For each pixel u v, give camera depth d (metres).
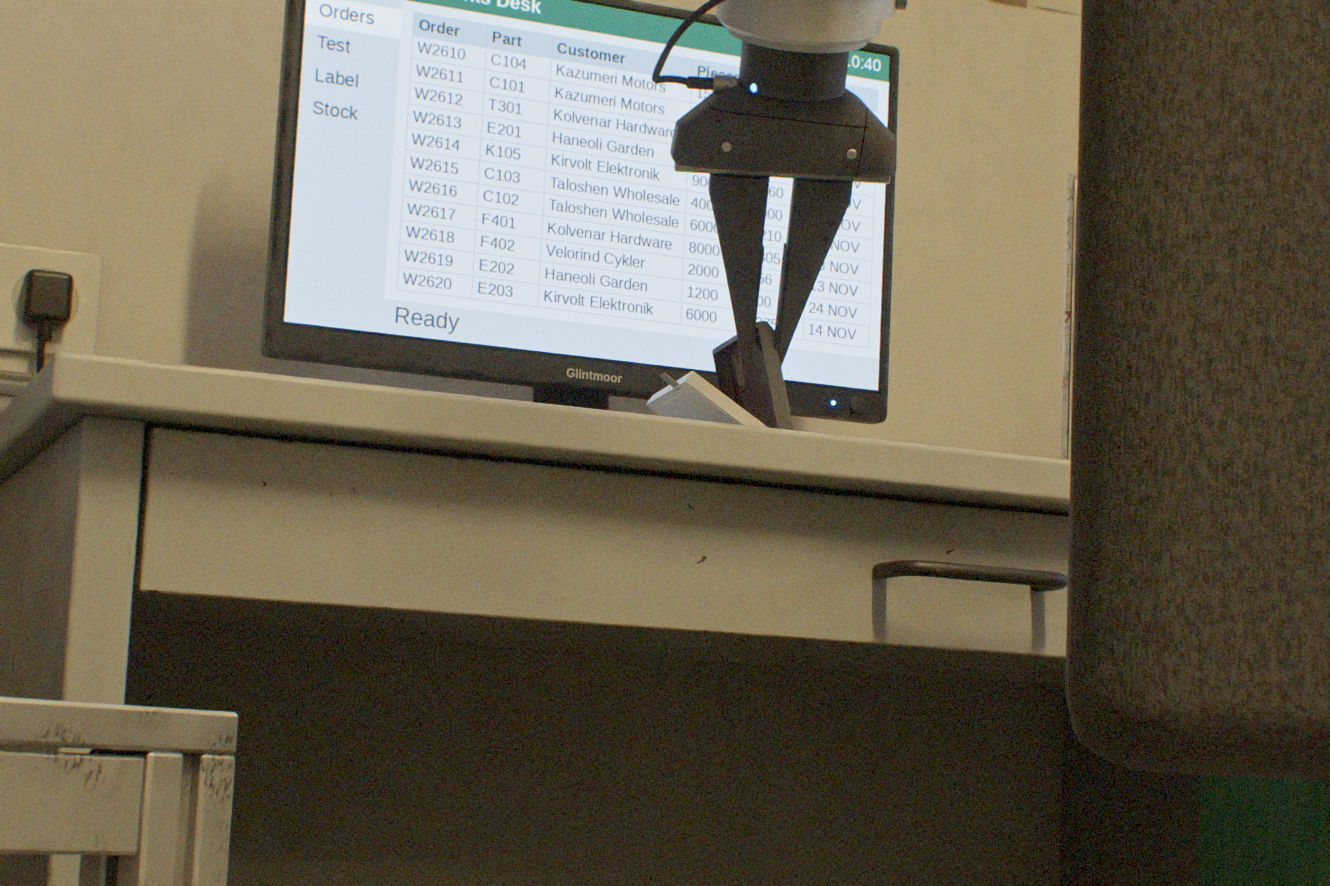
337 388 1.173
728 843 1.935
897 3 1.347
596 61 1.814
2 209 1.851
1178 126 0.718
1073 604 0.717
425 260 1.745
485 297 1.759
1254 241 0.719
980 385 2.165
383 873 1.825
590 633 1.452
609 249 1.801
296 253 1.708
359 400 1.177
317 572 1.190
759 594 1.281
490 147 1.774
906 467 1.289
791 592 1.288
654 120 1.827
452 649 1.865
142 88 1.903
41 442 1.270
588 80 1.810
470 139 1.768
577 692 1.900
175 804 0.874
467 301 1.754
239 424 1.168
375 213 1.734
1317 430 0.717
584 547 1.246
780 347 1.426
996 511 1.342
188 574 1.166
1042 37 2.231
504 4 1.790
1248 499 0.708
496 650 1.878
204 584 1.168
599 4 1.820
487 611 1.222
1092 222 0.727
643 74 1.828
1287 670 0.705
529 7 1.798
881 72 1.907
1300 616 0.708
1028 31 2.226
